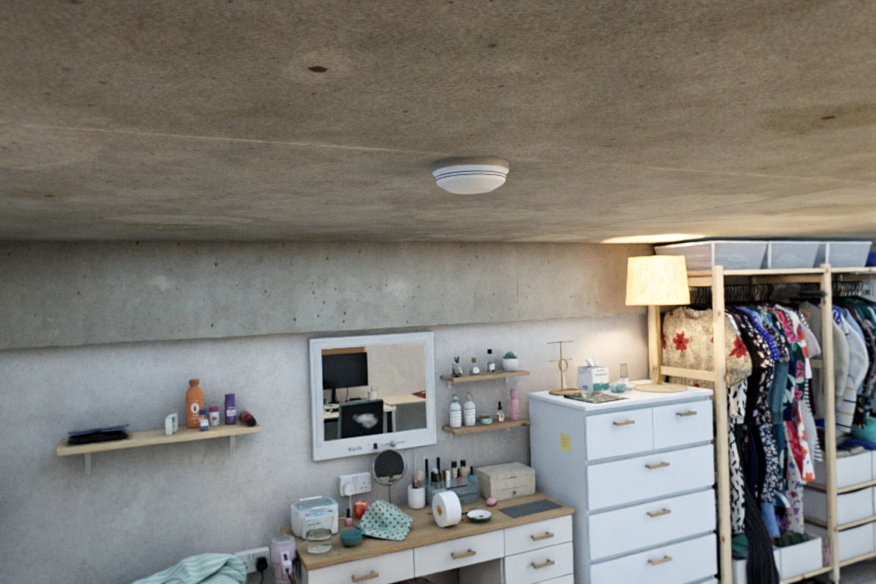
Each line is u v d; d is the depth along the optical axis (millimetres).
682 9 566
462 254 3286
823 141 1129
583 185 1541
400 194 1596
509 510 3033
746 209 2167
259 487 2917
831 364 3709
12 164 1115
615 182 1511
